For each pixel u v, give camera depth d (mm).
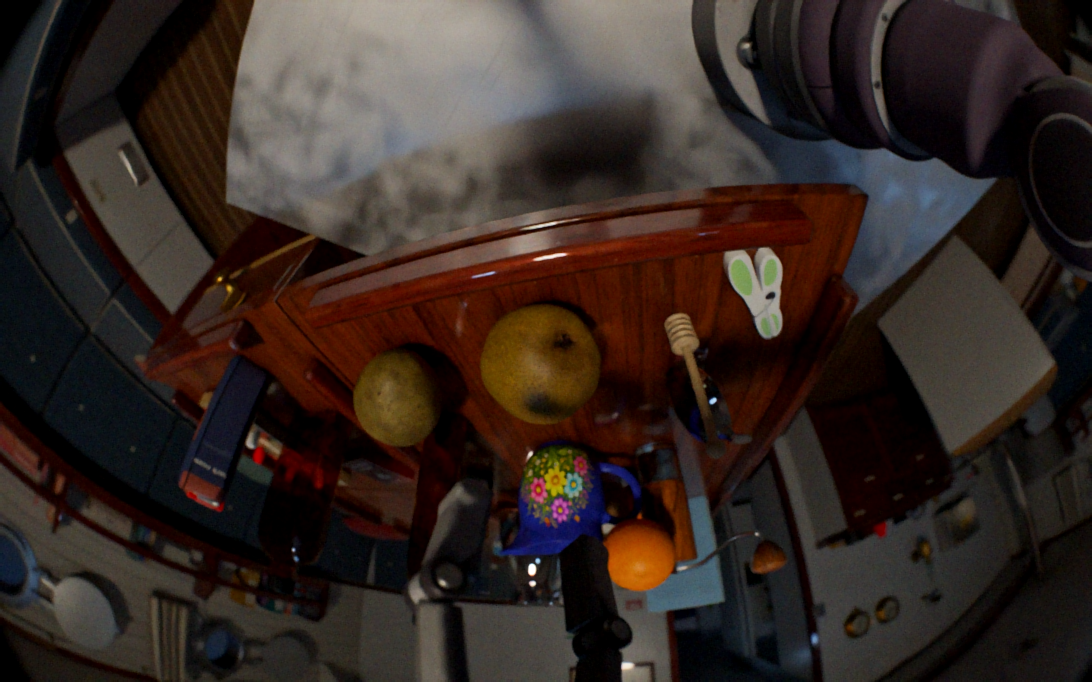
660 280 227
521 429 381
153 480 790
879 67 78
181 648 531
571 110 236
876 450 1557
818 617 1358
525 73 211
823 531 1607
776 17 108
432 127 239
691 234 168
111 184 400
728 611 3044
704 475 538
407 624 1848
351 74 192
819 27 91
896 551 1405
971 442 722
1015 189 565
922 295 1052
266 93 183
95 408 555
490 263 183
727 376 316
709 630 4692
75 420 448
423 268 194
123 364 740
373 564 2173
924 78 58
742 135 243
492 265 182
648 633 1621
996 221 733
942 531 1259
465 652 56
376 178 268
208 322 252
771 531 2278
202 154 633
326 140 232
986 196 667
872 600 1279
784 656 1695
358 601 1930
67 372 429
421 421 240
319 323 206
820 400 1868
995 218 724
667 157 265
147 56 291
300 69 177
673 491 374
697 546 580
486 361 209
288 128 214
